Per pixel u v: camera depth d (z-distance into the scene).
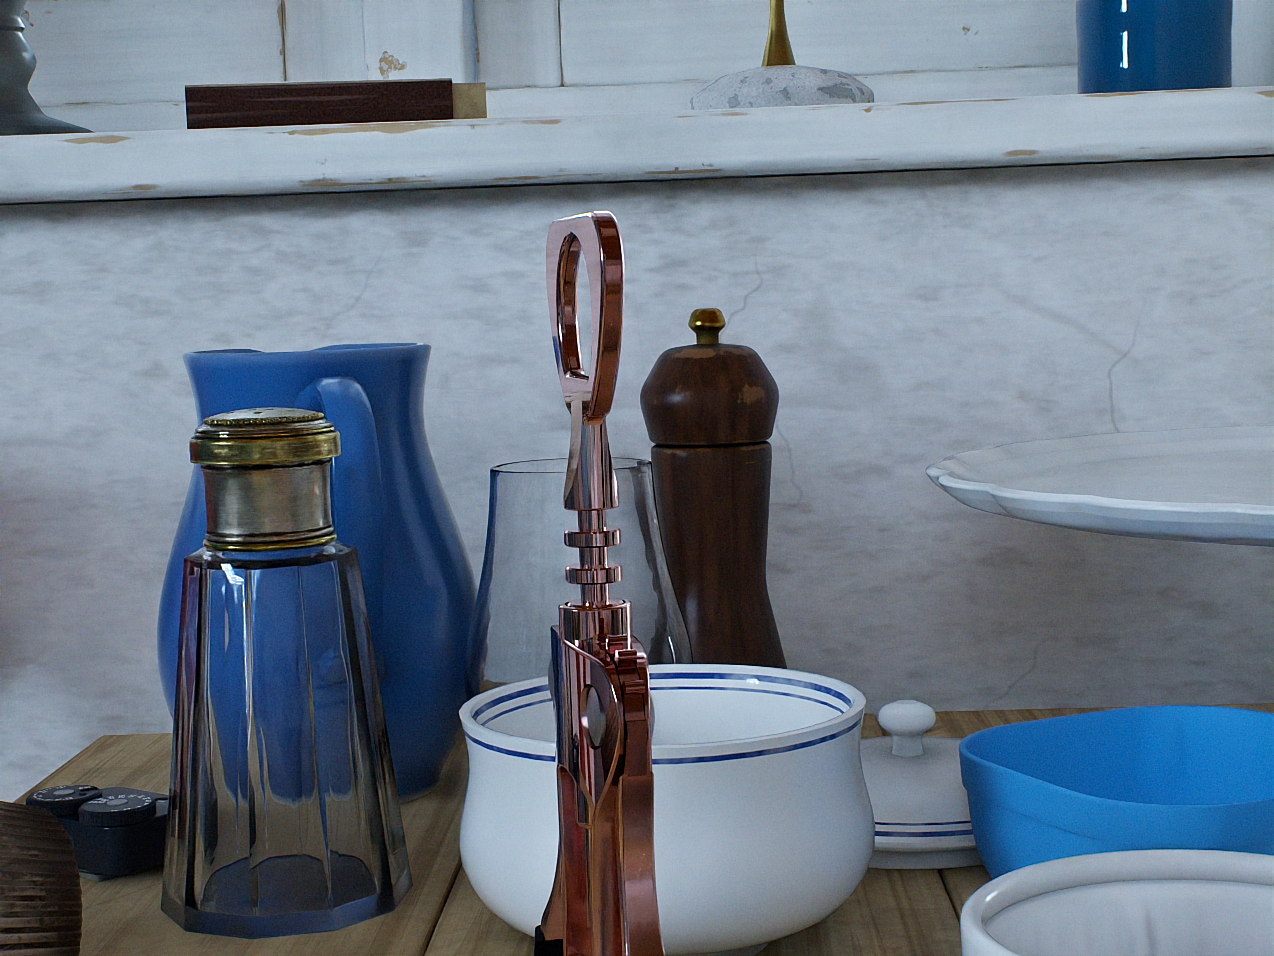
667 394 0.701
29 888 0.443
